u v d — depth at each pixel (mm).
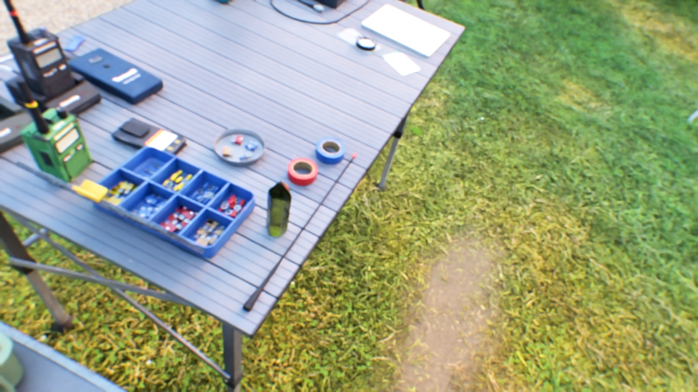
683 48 3204
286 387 1263
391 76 1108
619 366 1516
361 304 1478
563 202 1969
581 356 1498
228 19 1135
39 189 718
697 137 2502
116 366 1237
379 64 1133
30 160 751
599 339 1558
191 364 1274
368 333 1420
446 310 1524
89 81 888
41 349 685
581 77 2736
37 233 841
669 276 1806
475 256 1700
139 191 715
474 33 2855
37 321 1276
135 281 1396
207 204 713
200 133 858
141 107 875
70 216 696
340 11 1273
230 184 754
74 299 1340
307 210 782
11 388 613
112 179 729
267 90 982
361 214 1729
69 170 718
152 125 828
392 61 1151
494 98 2425
